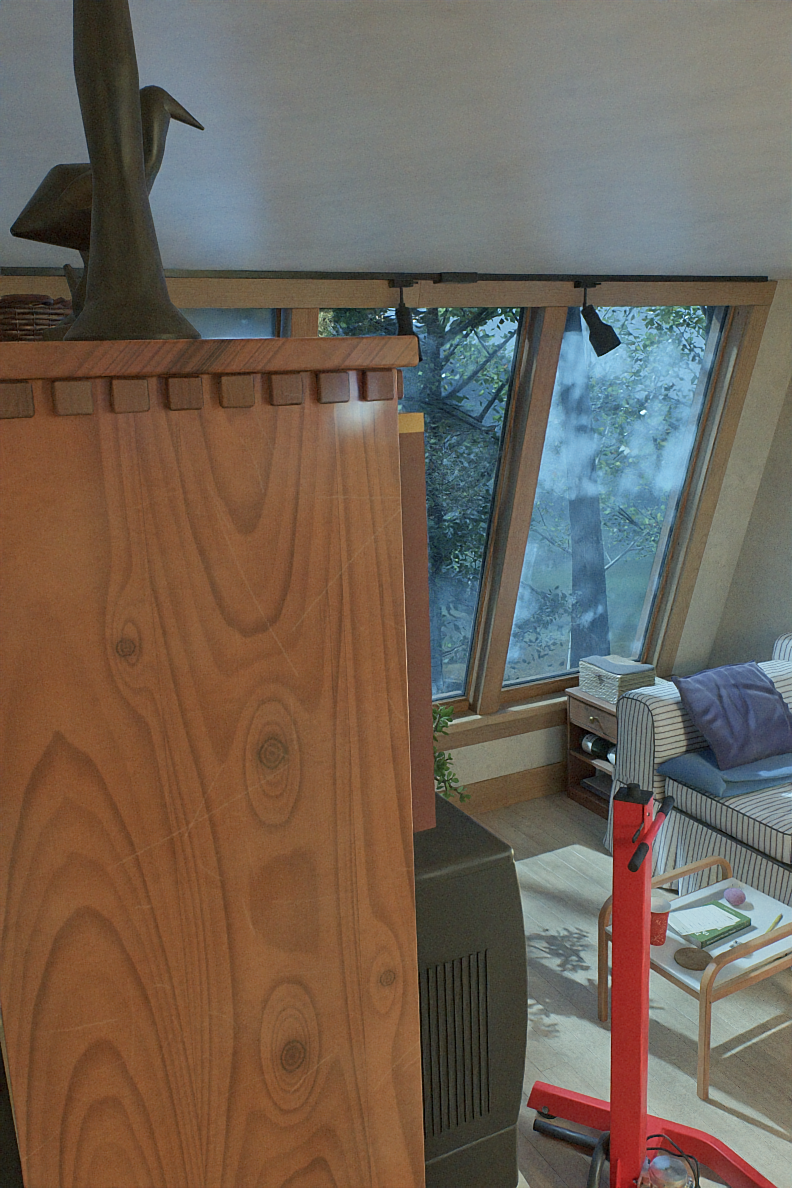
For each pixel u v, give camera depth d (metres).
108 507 0.591
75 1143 0.657
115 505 0.592
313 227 2.366
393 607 0.690
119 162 0.663
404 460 0.696
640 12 1.297
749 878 3.238
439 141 1.774
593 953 3.214
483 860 0.830
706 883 3.399
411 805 0.727
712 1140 2.316
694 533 4.231
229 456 0.618
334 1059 0.737
